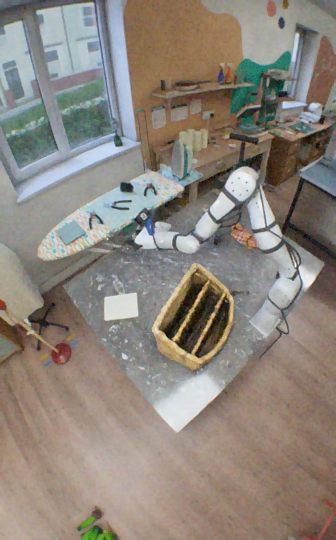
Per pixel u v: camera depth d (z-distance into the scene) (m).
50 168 1.690
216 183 2.680
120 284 1.233
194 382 0.924
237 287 1.203
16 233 1.595
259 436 1.368
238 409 1.501
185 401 0.876
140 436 1.403
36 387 1.588
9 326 1.735
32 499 1.036
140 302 1.165
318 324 1.866
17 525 0.874
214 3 1.270
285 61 2.293
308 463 1.197
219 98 2.113
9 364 1.688
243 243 1.367
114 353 1.006
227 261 1.308
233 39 1.661
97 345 1.827
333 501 0.977
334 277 2.163
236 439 1.370
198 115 2.103
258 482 1.164
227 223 1.498
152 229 0.924
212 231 0.837
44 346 1.809
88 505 1.070
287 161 2.795
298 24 1.985
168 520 1.030
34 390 1.571
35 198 1.553
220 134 2.237
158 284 1.227
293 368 1.654
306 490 1.074
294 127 2.836
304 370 1.635
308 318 1.909
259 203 0.740
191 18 1.298
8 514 0.916
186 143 1.864
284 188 3.121
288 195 3.015
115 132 1.769
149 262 1.318
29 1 0.711
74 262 2.214
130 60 1.322
